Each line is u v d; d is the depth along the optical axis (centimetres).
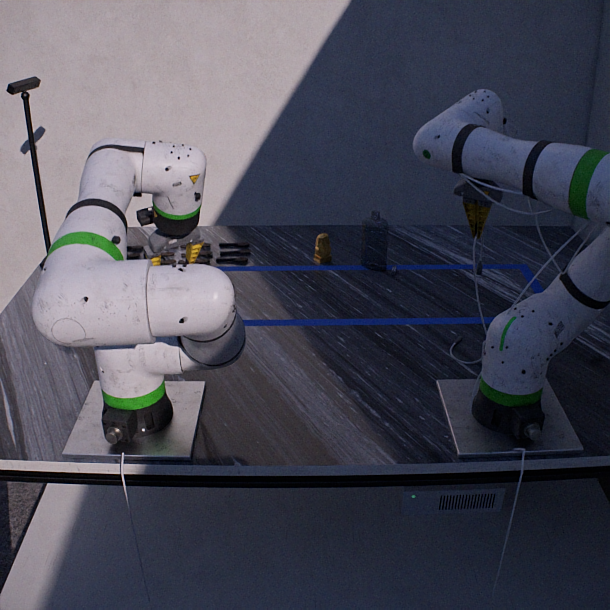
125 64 232.8
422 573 187.7
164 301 93.8
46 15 224.0
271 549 196.3
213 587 183.2
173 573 187.3
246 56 232.7
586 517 205.1
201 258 223.4
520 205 259.0
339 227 248.0
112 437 132.4
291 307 193.2
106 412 135.5
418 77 236.7
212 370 164.3
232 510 210.8
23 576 183.4
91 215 105.9
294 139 246.5
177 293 94.0
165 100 239.0
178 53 231.6
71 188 253.2
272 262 220.5
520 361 132.9
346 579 186.2
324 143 247.3
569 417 146.6
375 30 229.2
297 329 182.1
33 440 139.1
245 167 251.0
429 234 242.3
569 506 209.8
